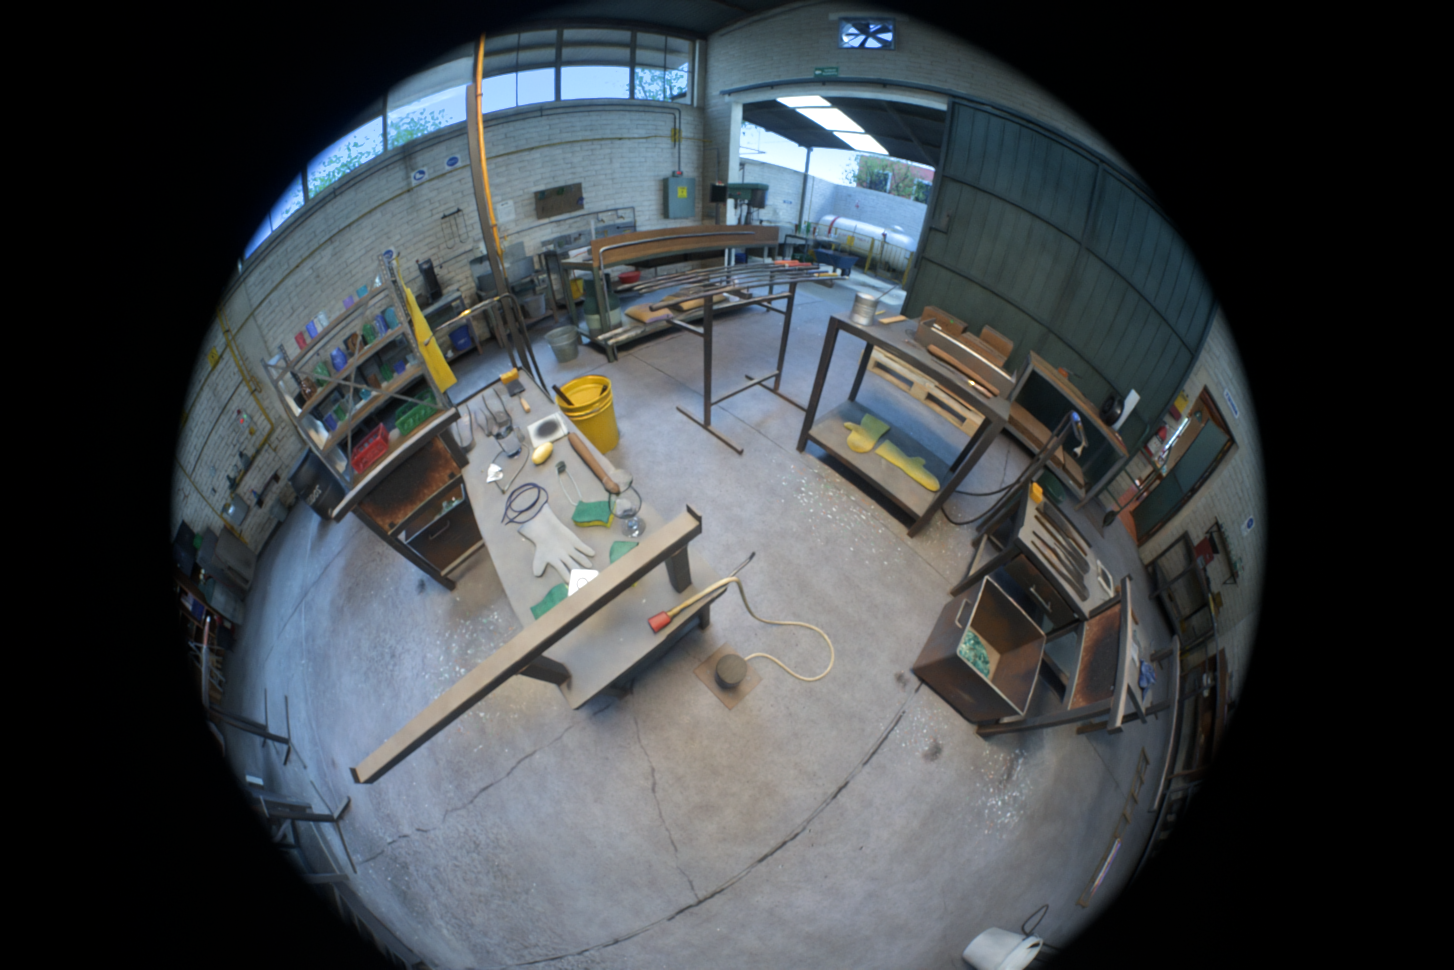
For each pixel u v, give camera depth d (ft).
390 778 1.904
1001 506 3.777
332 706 2.108
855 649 3.706
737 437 5.783
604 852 2.166
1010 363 6.651
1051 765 2.173
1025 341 5.736
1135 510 5.424
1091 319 3.209
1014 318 5.569
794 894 1.874
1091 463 5.139
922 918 1.192
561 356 7.353
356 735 2.051
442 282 6.436
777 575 4.283
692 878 2.050
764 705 3.337
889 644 3.725
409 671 3.025
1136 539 4.906
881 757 2.891
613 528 2.623
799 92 3.423
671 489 5.054
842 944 1.193
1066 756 2.148
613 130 5.273
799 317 9.773
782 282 3.567
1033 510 2.952
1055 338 4.729
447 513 3.445
